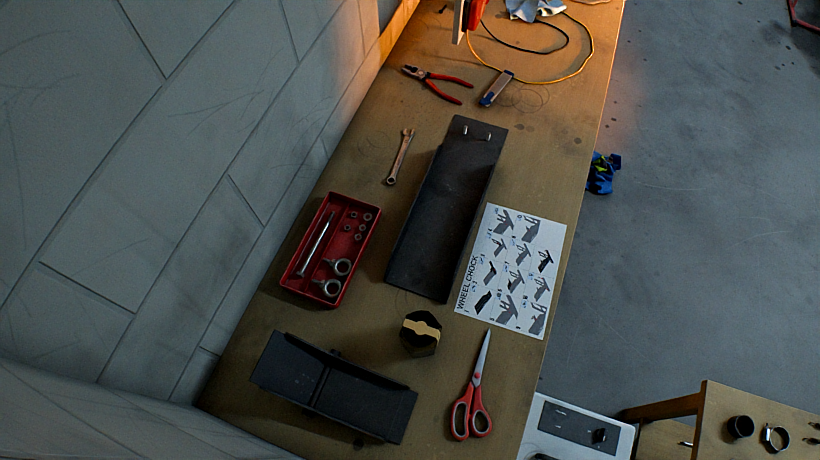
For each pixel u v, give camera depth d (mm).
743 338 1767
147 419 494
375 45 1120
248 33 636
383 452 791
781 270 1903
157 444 402
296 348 806
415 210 1001
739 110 2325
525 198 1027
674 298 1849
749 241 1969
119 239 525
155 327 644
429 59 1224
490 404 828
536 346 876
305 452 789
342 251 963
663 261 1925
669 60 2484
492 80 1190
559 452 1145
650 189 2091
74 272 471
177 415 625
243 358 864
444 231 984
